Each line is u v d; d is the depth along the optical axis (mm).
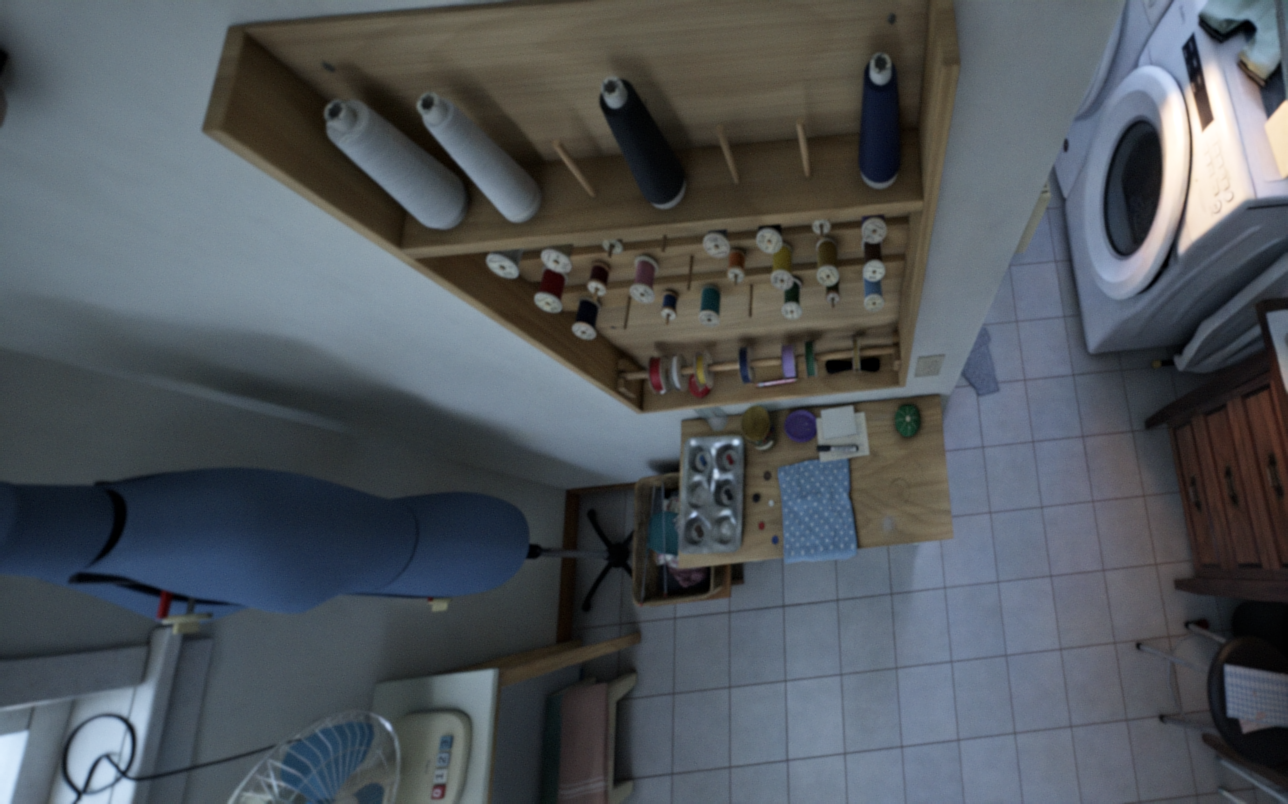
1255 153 1308
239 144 357
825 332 919
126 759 794
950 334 1001
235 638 948
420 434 1230
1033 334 2237
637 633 1942
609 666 1947
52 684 728
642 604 1538
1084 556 2034
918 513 1275
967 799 1850
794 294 702
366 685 1183
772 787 1859
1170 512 2071
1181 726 1793
